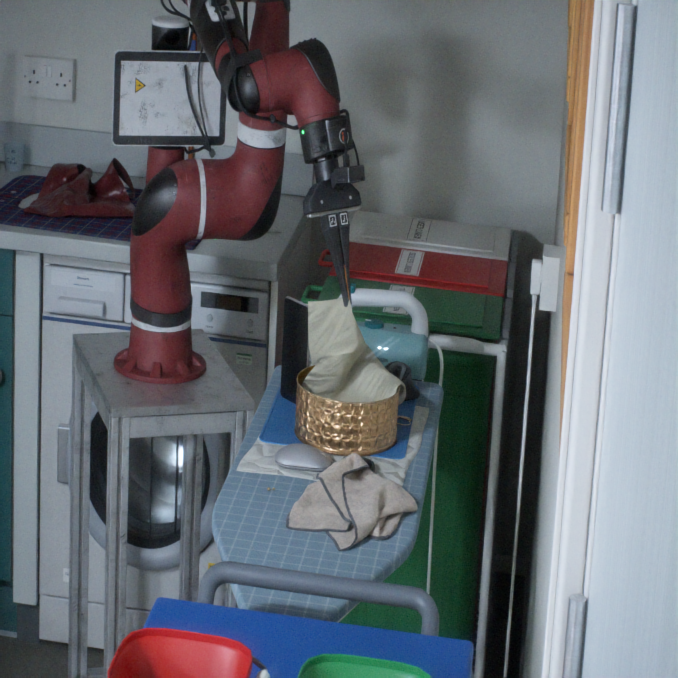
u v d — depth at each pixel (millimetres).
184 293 4007
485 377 4182
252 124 3869
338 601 2857
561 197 4072
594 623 1073
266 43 3814
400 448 3437
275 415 3538
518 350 5068
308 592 2696
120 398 3884
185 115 3941
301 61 3436
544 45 4883
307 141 3448
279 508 3156
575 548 1185
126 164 5078
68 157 5094
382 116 4978
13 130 5097
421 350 3829
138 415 3850
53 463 4719
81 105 5075
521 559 5188
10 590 4842
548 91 4908
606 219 1138
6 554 4750
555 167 4948
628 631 769
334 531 3081
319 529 3083
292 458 3304
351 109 4984
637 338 863
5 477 4704
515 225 4995
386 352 3840
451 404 4193
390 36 4929
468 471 4224
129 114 3905
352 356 3491
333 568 2961
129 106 3901
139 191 4938
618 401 994
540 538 3449
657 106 836
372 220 4890
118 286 4593
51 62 5024
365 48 4944
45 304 4627
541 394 5086
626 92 1102
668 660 570
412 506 3169
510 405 5104
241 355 4594
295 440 3431
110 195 4841
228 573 2704
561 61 4886
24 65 5035
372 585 2686
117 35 5020
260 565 2713
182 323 4013
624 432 914
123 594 3929
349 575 2943
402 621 4319
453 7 4892
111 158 5079
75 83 5064
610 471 1024
